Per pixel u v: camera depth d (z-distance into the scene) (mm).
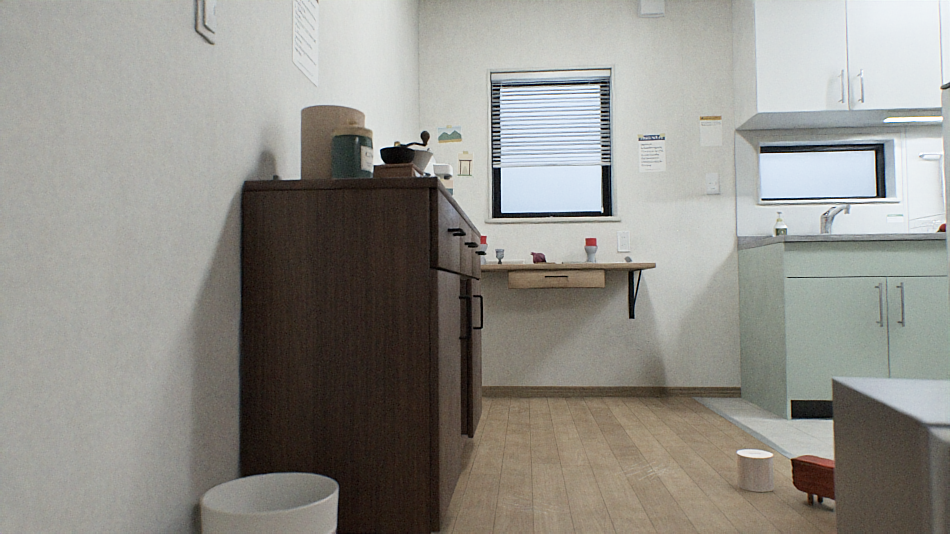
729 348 3560
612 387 3596
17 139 771
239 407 1360
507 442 2530
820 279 2925
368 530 1317
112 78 951
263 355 1348
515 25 3723
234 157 1349
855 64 3222
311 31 1848
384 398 1325
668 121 3633
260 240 1358
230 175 1330
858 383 964
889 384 952
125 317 976
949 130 1861
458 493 1892
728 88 3613
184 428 1140
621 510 1734
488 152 3698
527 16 3719
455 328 1645
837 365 2905
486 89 3722
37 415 798
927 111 3234
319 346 1339
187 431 1150
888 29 3215
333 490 1103
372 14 2609
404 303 1329
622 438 2583
